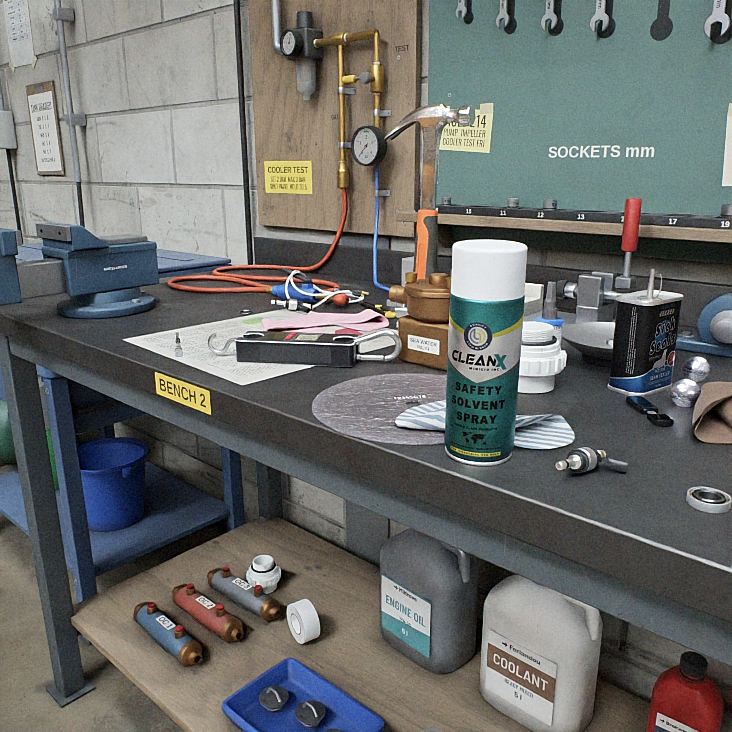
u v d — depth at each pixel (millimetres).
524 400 752
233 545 1776
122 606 1533
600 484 555
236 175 1814
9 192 2840
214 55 1776
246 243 1847
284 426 724
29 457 1362
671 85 1036
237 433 832
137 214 2193
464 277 548
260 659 1366
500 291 541
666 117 1050
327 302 1270
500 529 558
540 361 753
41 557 1421
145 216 2162
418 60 1341
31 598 1890
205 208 1939
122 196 2232
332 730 1157
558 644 1110
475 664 1347
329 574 1648
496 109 1241
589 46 1105
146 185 2128
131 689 1559
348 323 1103
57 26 2172
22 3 2410
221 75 1769
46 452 1386
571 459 559
